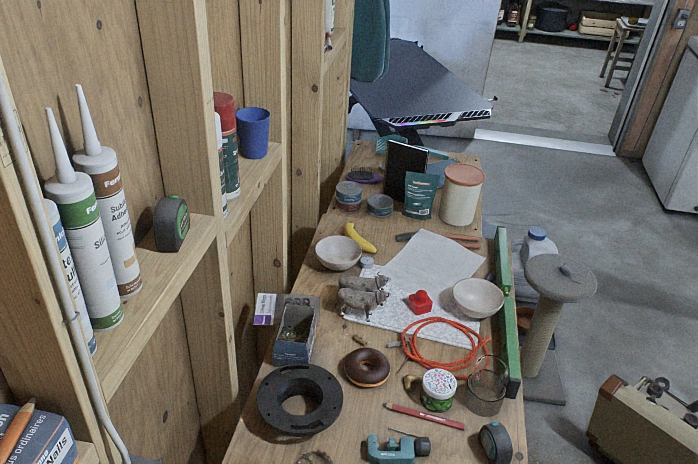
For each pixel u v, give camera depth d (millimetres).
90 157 680
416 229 1772
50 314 559
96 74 724
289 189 1866
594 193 3508
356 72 2223
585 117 4447
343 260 1614
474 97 2687
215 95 1035
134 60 808
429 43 3655
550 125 4293
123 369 725
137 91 829
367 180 2052
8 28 567
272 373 1216
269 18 1171
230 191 1109
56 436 605
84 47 691
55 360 600
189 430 1270
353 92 2664
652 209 3389
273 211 1449
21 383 638
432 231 1768
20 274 532
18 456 576
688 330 2565
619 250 3036
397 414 1213
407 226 1783
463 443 1164
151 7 784
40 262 531
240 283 1484
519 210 3308
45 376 621
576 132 4214
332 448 1140
